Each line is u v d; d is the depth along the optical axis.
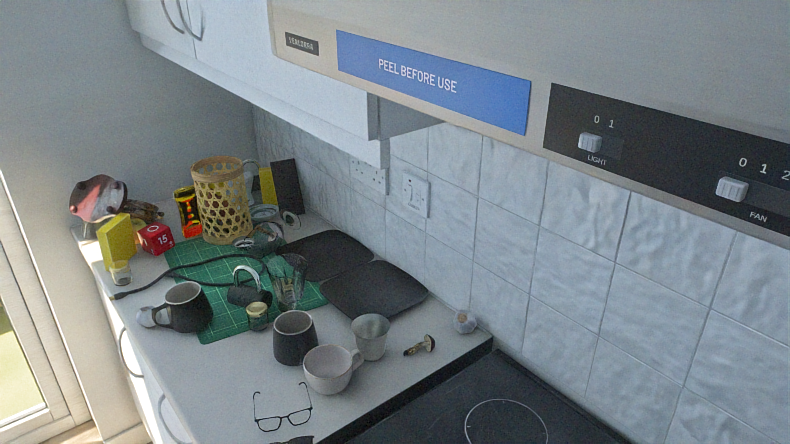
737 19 0.261
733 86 0.264
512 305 1.113
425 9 0.413
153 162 1.683
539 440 0.978
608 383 0.979
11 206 1.696
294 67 0.868
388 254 1.425
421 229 1.277
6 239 1.723
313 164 1.595
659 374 0.889
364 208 1.448
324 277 1.357
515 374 1.116
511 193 1.021
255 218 1.596
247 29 0.955
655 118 0.295
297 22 0.549
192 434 0.975
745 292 0.742
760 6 0.254
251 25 0.938
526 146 0.370
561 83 0.334
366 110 0.750
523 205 1.006
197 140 1.742
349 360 1.066
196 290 1.227
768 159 0.258
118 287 1.348
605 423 1.025
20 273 1.786
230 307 1.276
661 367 0.882
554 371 1.077
